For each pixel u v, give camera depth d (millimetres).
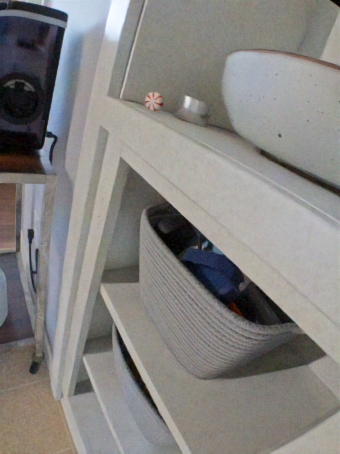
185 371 325
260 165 184
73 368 558
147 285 354
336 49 339
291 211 119
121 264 475
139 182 383
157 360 338
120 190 335
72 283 462
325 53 355
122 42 270
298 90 146
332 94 133
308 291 113
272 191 127
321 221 108
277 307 340
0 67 387
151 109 281
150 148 217
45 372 793
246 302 293
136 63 287
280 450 141
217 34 310
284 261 123
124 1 254
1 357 781
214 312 237
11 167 439
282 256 124
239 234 145
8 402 676
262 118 180
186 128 237
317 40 361
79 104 436
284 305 142
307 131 156
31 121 466
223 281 269
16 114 445
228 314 228
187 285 261
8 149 506
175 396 302
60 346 577
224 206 153
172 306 299
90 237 403
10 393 699
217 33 309
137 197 398
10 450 569
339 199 181
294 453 133
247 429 287
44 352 827
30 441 610
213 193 160
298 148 171
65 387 639
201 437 266
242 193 142
